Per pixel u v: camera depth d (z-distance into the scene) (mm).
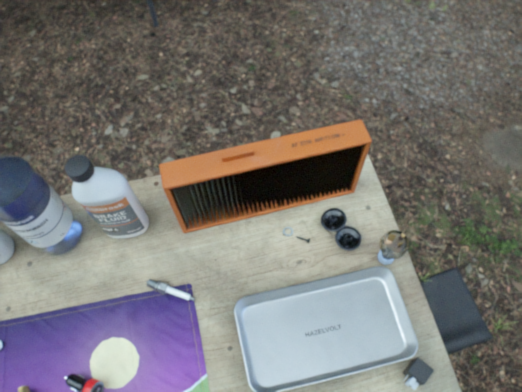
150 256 670
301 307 614
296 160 586
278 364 575
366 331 594
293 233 684
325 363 574
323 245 672
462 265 1493
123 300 633
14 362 591
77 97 1944
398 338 587
